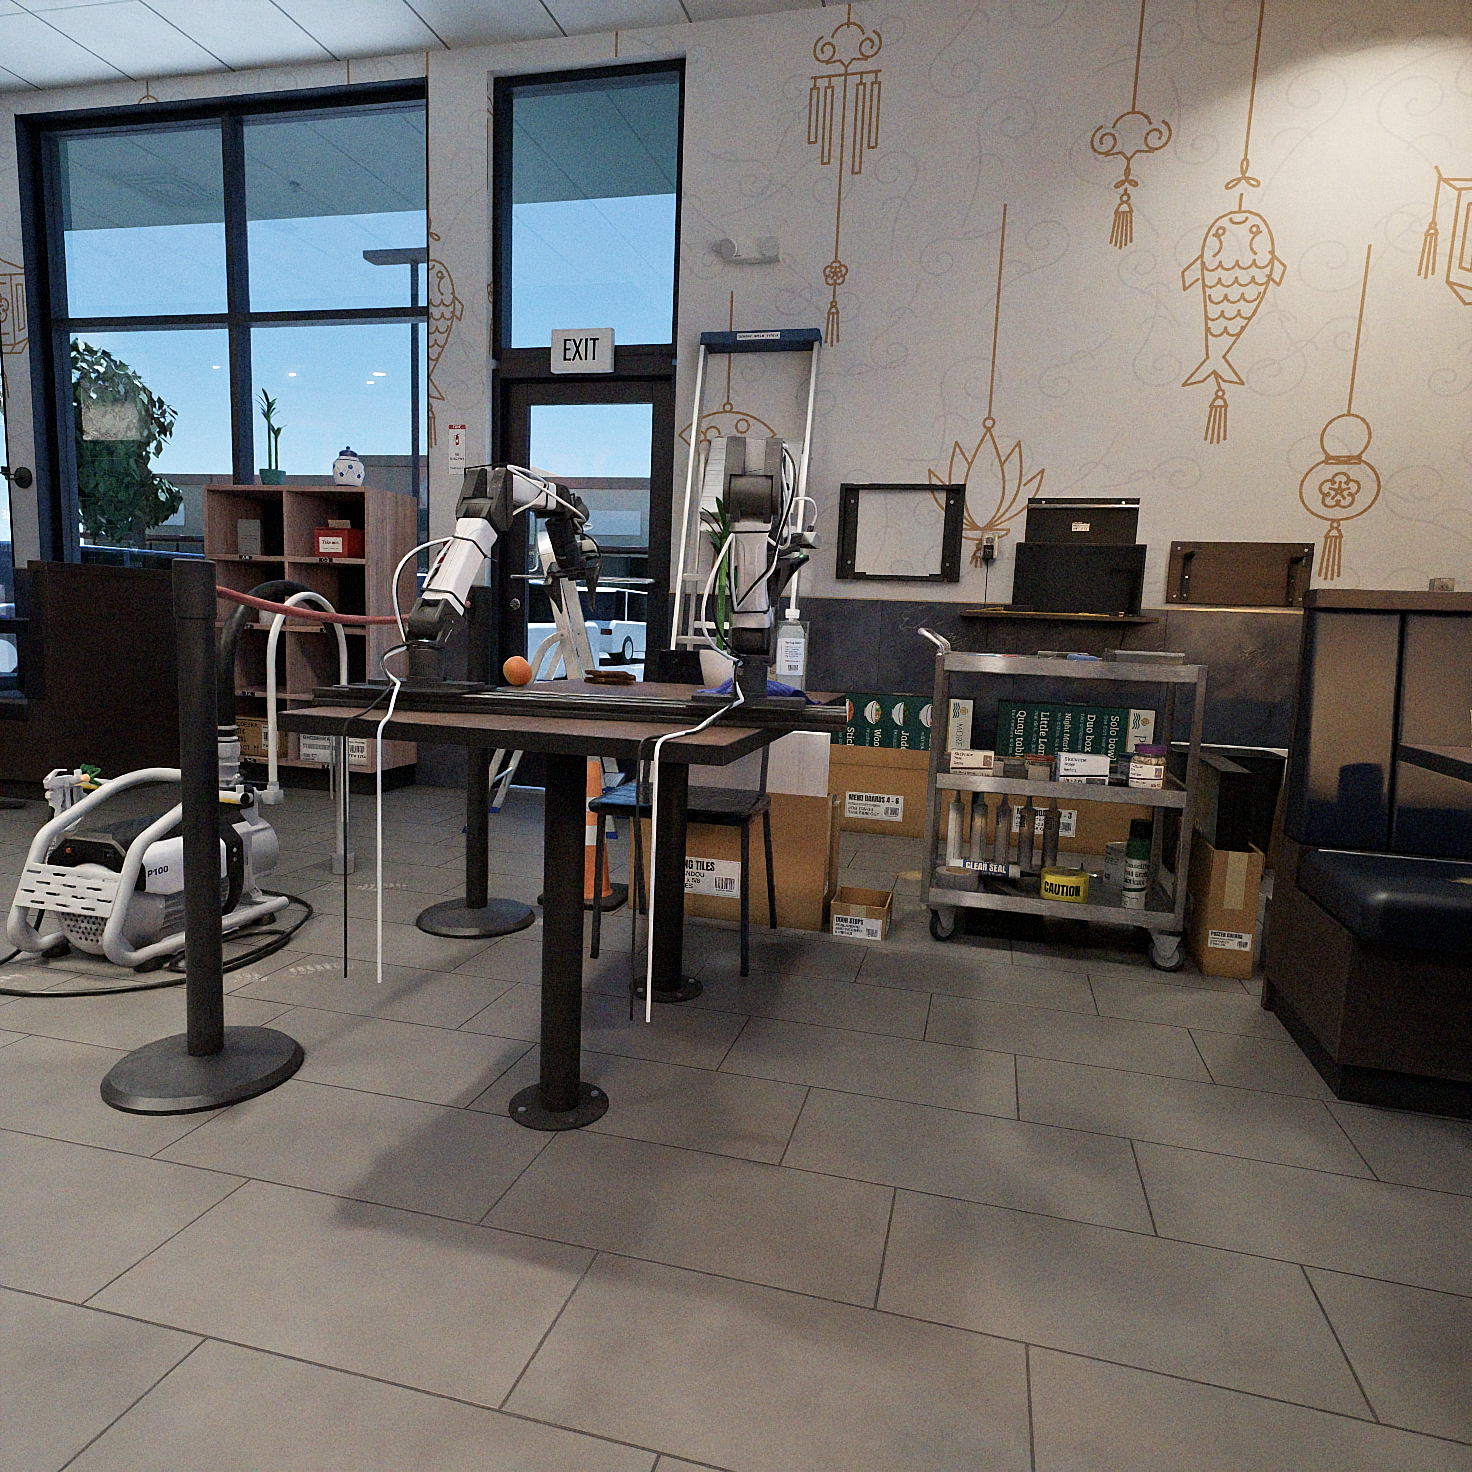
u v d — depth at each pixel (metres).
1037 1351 1.290
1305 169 3.906
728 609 4.676
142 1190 1.562
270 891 3.133
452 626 1.772
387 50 4.777
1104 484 4.210
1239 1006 2.531
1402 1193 1.705
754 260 4.445
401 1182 1.605
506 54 4.672
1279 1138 1.870
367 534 4.660
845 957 2.769
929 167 4.252
